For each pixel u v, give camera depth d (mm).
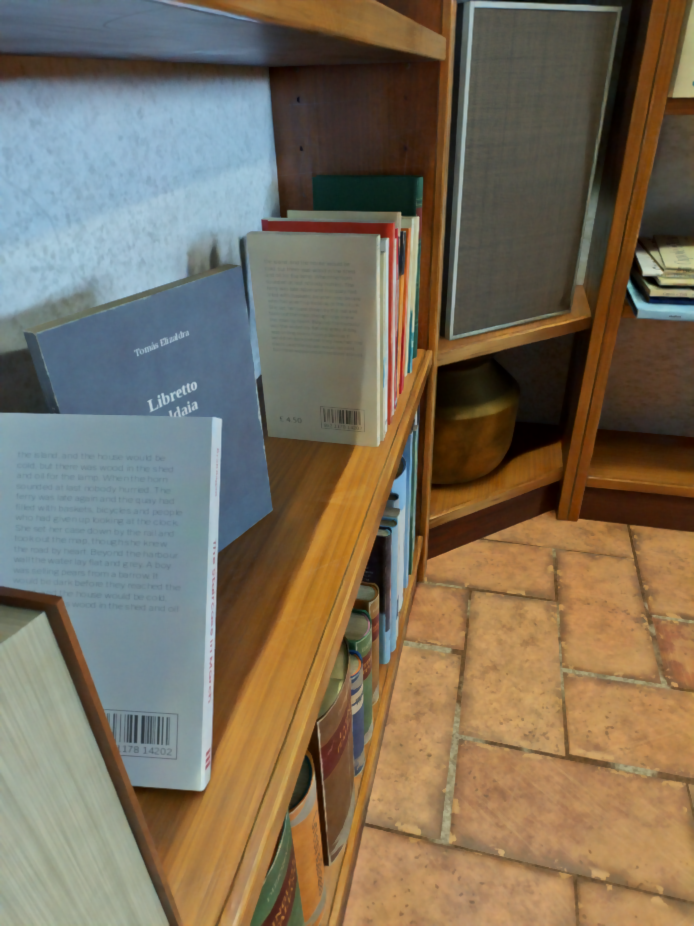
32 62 355
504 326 927
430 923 609
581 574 1031
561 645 905
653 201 1024
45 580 310
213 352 408
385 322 550
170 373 382
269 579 440
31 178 363
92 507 309
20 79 348
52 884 176
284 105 700
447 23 625
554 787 723
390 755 762
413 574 896
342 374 564
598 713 806
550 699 826
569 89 795
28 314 372
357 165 715
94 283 430
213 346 406
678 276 876
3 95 337
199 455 305
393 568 702
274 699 354
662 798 708
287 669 372
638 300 910
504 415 1011
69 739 170
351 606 434
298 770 332
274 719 343
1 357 355
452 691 840
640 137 820
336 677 490
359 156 709
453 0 616
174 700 303
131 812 199
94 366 336
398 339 652
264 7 193
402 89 665
